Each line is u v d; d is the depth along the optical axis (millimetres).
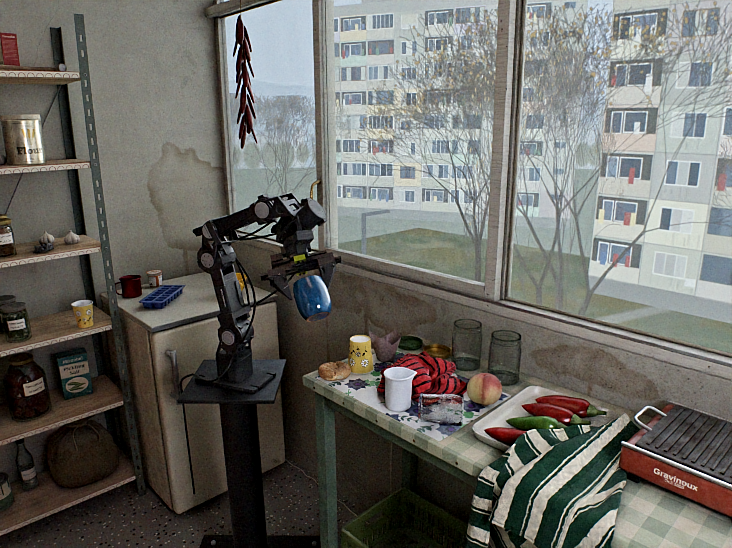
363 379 1472
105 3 2099
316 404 1533
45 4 1955
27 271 2101
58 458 2116
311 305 1237
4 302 1941
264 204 1366
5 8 1870
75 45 2057
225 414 1587
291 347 2369
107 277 2021
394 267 1832
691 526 902
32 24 1940
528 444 1096
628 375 1291
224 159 2584
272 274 1306
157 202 2418
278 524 2131
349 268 1992
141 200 2365
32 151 1837
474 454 1131
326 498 1594
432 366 1451
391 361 1581
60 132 2085
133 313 2037
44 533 2057
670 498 976
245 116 2188
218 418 2163
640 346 1265
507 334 1529
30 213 2068
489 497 1064
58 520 2132
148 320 1962
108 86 2174
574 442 1067
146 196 2377
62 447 2125
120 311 2118
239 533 1701
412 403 1342
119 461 2352
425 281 1741
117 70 2186
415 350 1661
